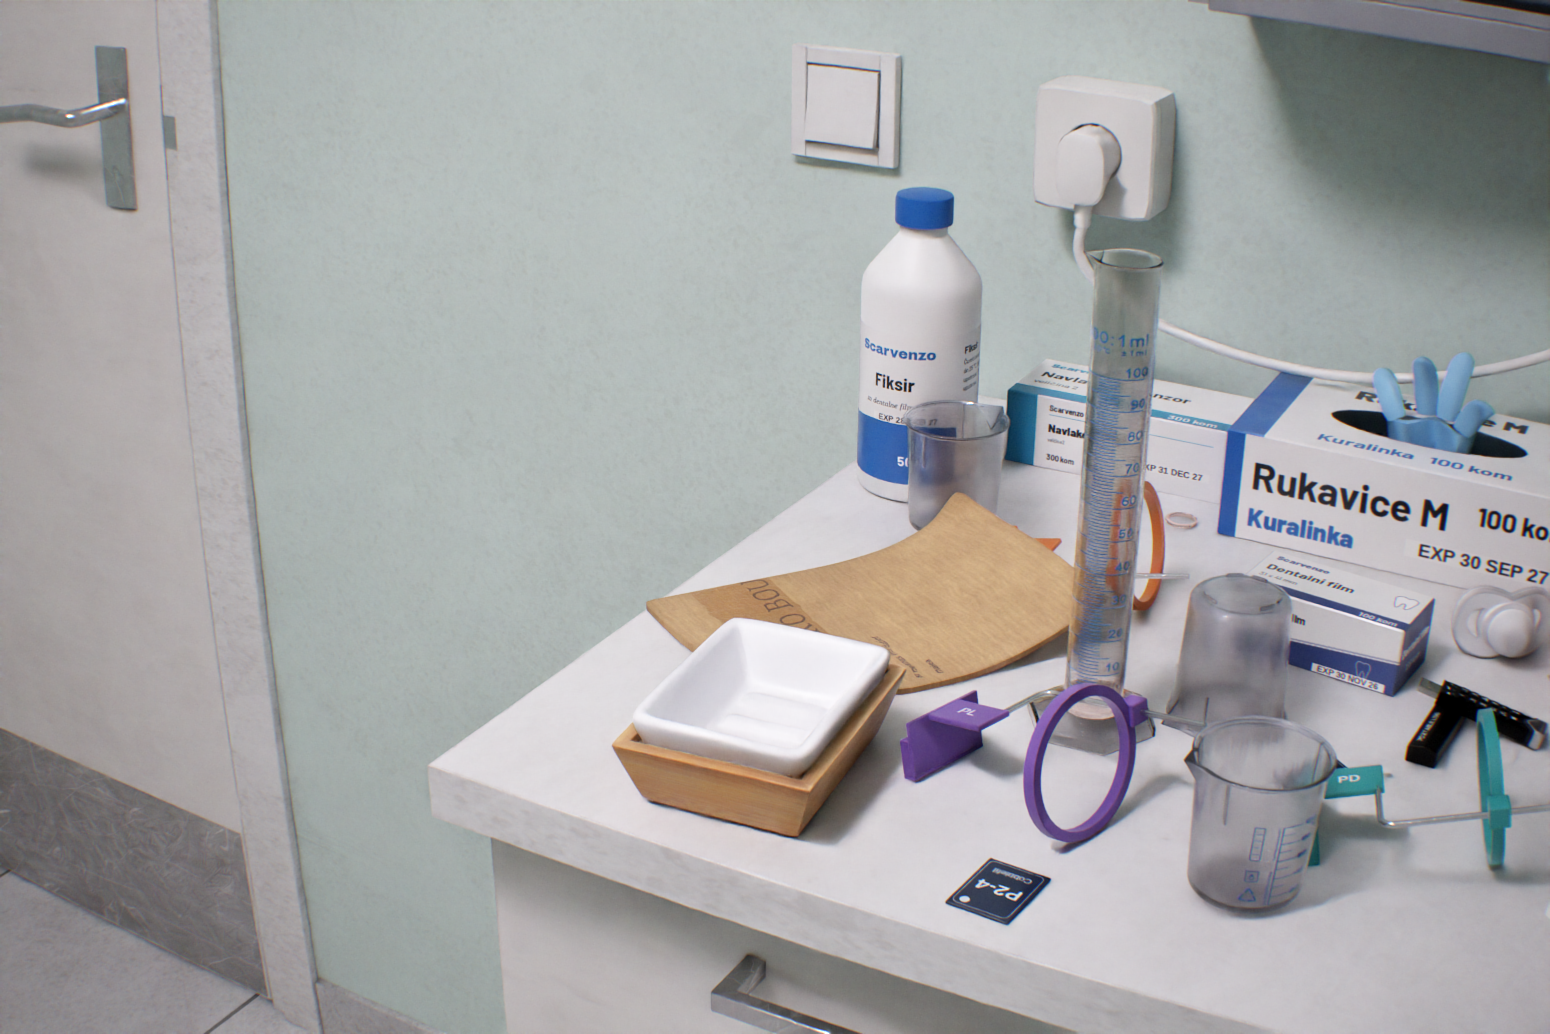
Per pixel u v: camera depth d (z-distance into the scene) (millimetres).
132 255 1806
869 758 945
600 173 1500
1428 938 797
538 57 1490
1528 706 982
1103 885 844
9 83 1818
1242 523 1173
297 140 1646
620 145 1481
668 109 1448
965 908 827
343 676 1860
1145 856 864
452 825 1858
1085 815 897
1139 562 1147
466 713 1790
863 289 1195
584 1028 994
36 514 2034
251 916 2089
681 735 875
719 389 1517
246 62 1645
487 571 1711
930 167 1358
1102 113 1234
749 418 1513
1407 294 1214
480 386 1639
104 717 2101
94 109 1717
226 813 2043
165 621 1976
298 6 1593
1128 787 919
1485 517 1089
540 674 1724
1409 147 1178
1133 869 855
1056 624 1034
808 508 1217
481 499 1684
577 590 1665
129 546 1964
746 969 903
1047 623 1036
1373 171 1196
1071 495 1237
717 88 1420
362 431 1729
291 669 1897
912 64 1335
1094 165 1223
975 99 1321
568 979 986
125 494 1937
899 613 1075
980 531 1123
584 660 1035
